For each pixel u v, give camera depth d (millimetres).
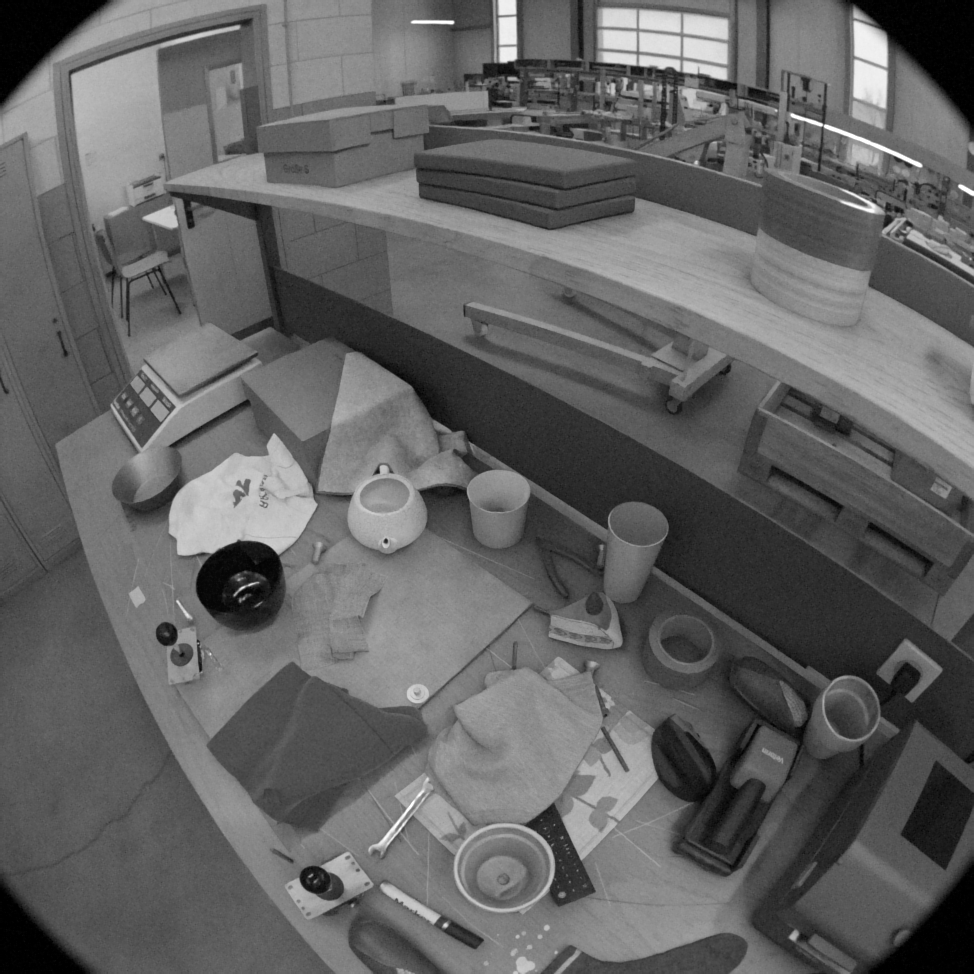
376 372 1086
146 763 1426
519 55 13396
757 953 424
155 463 1069
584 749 664
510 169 472
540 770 623
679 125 2060
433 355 1066
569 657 774
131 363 3358
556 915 507
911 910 291
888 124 7376
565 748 667
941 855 320
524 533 948
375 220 559
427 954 472
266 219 1309
